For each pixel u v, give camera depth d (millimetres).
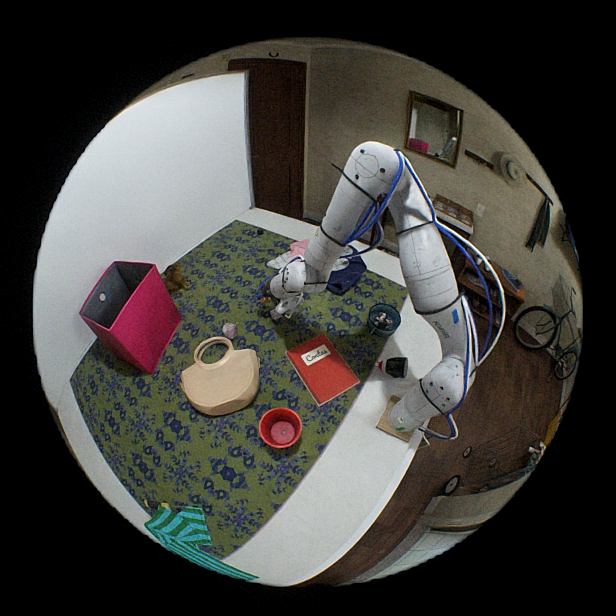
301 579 254
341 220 394
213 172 1021
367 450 589
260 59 876
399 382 725
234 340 812
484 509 402
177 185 882
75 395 564
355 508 473
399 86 1128
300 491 512
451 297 339
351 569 643
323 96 1609
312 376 725
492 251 1750
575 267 763
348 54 955
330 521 448
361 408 673
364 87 1325
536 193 936
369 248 479
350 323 870
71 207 394
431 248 332
